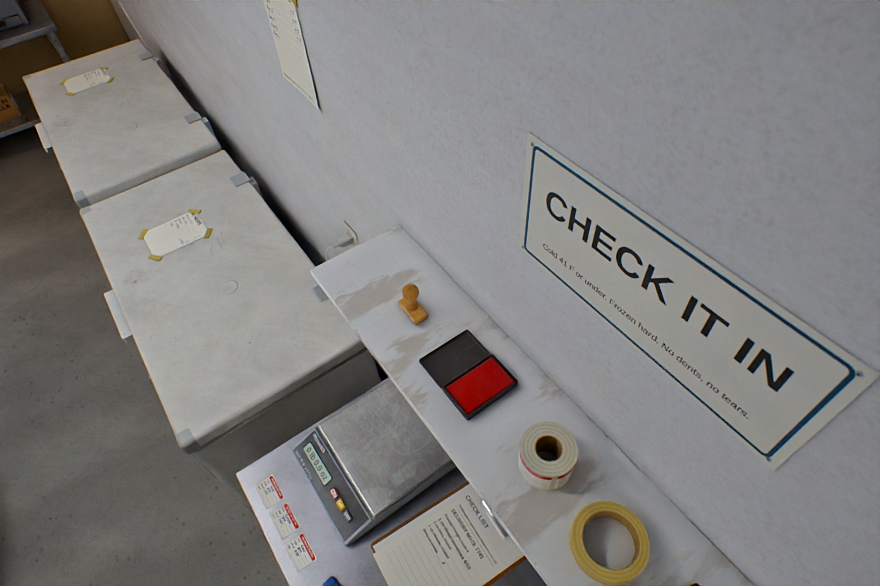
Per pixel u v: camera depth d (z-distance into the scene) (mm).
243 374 1662
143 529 2254
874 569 540
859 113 357
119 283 1924
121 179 2296
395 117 949
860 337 433
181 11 2057
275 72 1422
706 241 514
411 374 962
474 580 1254
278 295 1851
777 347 501
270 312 1807
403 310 1043
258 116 1844
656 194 537
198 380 1658
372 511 1307
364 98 1021
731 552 740
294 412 1748
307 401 1752
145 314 1830
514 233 804
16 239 3400
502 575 1259
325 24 1003
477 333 1009
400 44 810
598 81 528
